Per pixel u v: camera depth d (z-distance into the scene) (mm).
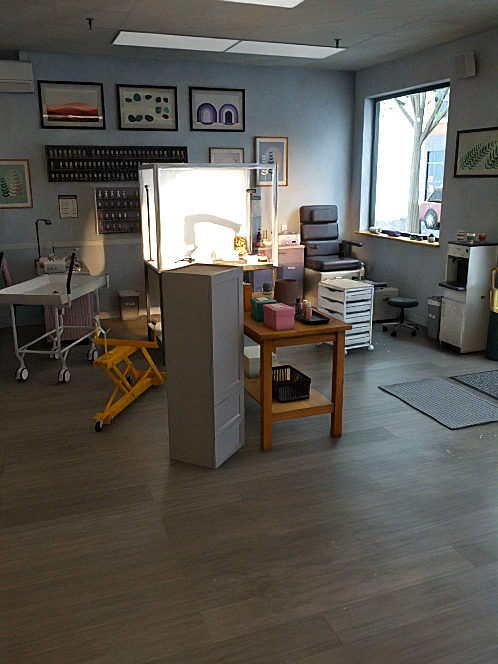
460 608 2327
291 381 4138
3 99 6233
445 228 6241
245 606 2350
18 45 5921
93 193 6788
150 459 3585
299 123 7470
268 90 7226
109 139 6709
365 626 2239
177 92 6850
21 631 2222
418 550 2694
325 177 7777
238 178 5989
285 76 7260
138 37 5603
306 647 2141
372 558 2640
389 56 6619
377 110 7485
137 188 6944
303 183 7686
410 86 6555
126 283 7175
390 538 2786
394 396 4583
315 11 4790
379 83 7106
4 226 6536
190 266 3544
